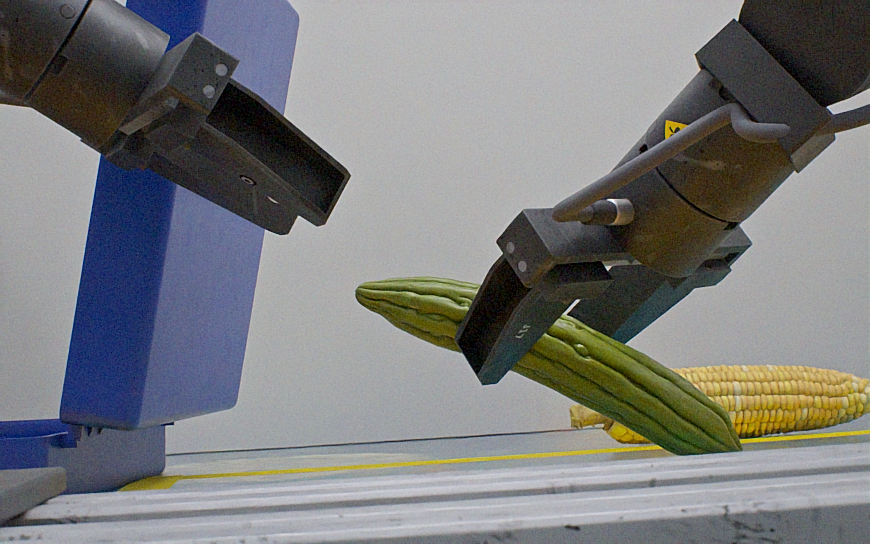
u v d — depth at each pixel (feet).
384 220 3.815
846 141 3.903
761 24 1.978
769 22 1.971
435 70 3.847
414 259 3.813
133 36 2.086
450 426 3.792
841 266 3.881
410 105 3.837
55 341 3.744
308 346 3.783
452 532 0.868
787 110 1.941
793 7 1.949
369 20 3.844
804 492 0.914
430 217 3.822
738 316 3.856
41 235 3.758
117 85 2.066
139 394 2.422
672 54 3.888
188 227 2.553
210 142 2.071
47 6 2.028
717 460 1.189
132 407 2.417
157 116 2.081
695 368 3.178
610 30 3.882
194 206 2.572
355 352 3.789
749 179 2.096
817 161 3.895
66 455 2.530
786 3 1.953
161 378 2.526
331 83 3.828
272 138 2.173
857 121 1.942
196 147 2.119
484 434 3.797
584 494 0.986
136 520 1.078
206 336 2.803
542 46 3.868
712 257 2.398
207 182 2.264
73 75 2.050
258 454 3.586
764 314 3.861
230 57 1.972
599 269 2.195
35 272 3.752
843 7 1.915
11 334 3.738
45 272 3.753
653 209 2.155
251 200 2.291
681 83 3.885
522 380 3.811
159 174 2.345
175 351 2.592
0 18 2.007
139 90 2.076
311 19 3.835
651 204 2.155
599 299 2.457
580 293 2.175
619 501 0.956
